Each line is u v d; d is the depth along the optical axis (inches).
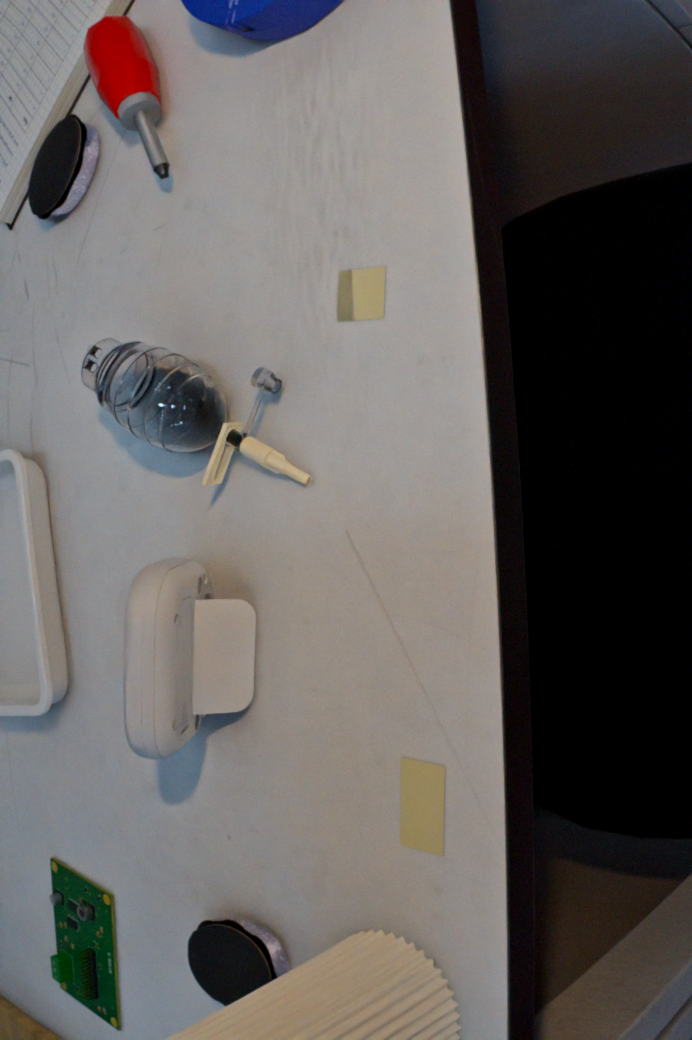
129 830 17.79
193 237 15.75
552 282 25.99
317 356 14.07
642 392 24.45
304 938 14.89
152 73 15.69
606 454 25.25
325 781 14.39
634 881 35.06
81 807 18.84
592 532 25.65
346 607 13.95
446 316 12.57
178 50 15.91
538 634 26.91
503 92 30.65
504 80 29.67
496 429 12.40
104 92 15.64
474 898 12.72
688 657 23.99
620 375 24.83
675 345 23.76
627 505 24.93
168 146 16.13
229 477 15.39
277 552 14.78
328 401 13.97
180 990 17.19
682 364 23.67
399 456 13.20
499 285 12.64
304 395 14.27
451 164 12.36
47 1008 20.80
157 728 13.54
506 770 12.38
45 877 20.10
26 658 19.65
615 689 25.41
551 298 26.04
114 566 17.53
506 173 38.90
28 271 19.24
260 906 15.52
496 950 12.51
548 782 26.91
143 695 13.44
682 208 23.32
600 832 41.55
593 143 35.37
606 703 25.60
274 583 14.86
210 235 15.47
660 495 24.30
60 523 18.66
